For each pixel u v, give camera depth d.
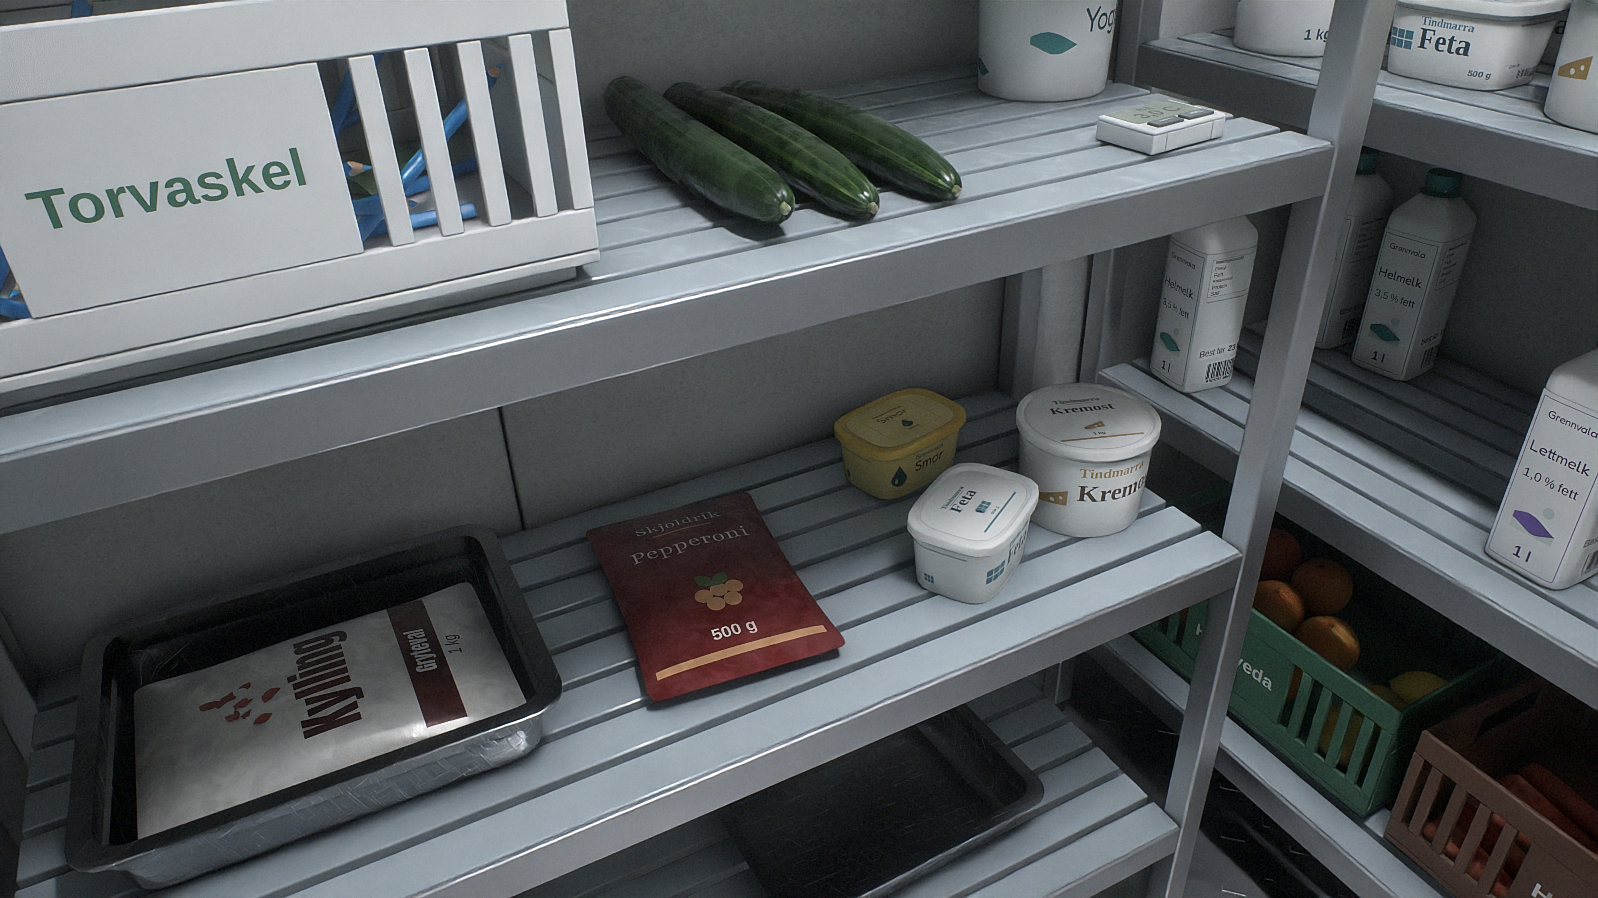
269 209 0.532
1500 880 1.087
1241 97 1.028
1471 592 0.953
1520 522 0.951
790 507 1.099
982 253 0.700
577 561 1.035
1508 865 1.112
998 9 0.916
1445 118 0.862
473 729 0.767
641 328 0.611
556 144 0.623
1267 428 0.945
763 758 0.827
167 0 0.717
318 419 0.549
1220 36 1.134
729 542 1.000
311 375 0.546
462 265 0.591
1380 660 1.390
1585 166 0.779
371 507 1.014
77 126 0.480
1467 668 1.362
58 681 0.919
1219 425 1.203
